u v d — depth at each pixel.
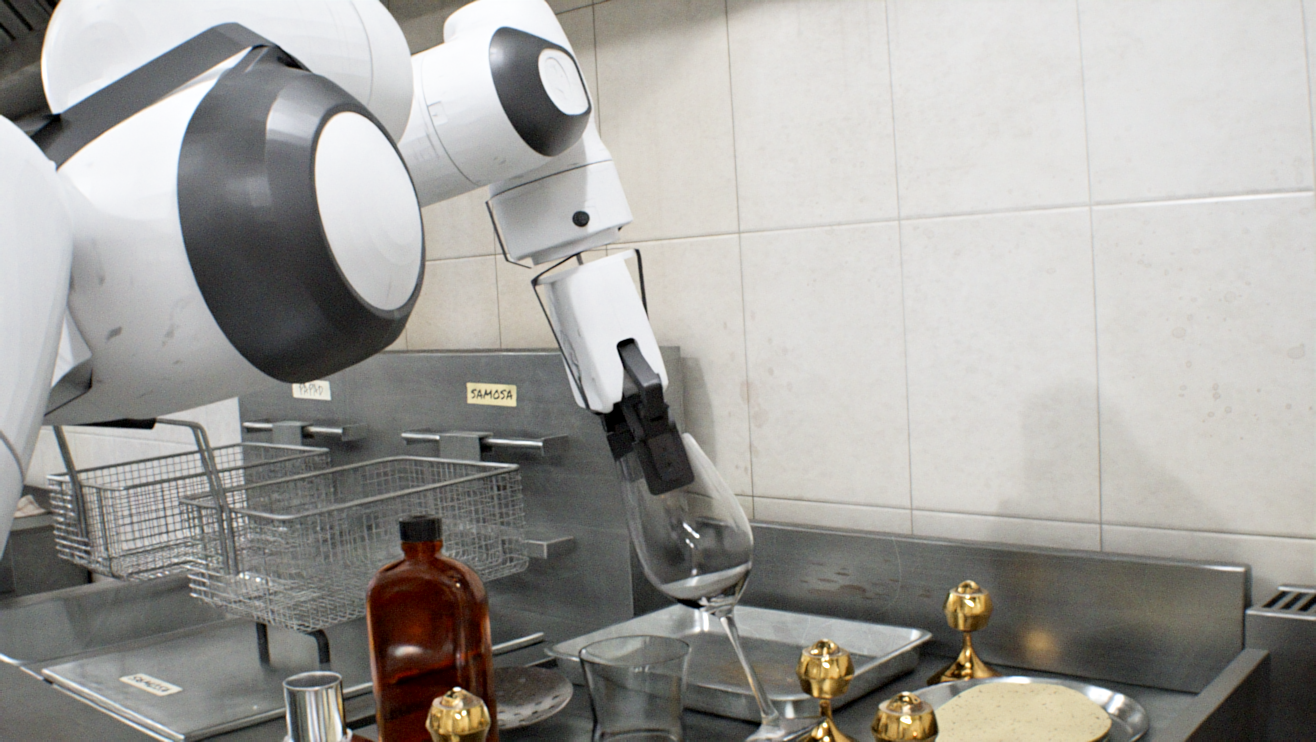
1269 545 1.039
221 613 1.814
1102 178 1.114
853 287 1.305
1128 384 1.115
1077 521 1.159
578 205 0.849
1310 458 1.010
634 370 0.835
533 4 0.847
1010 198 1.178
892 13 1.243
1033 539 1.191
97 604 1.685
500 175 0.791
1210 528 1.074
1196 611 1.045
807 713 1.043
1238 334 1.044
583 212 0.840
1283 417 1.023
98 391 0.406
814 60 1.311
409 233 0.414
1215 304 1.055
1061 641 1.133
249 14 0.462
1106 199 1.114
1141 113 1.083
